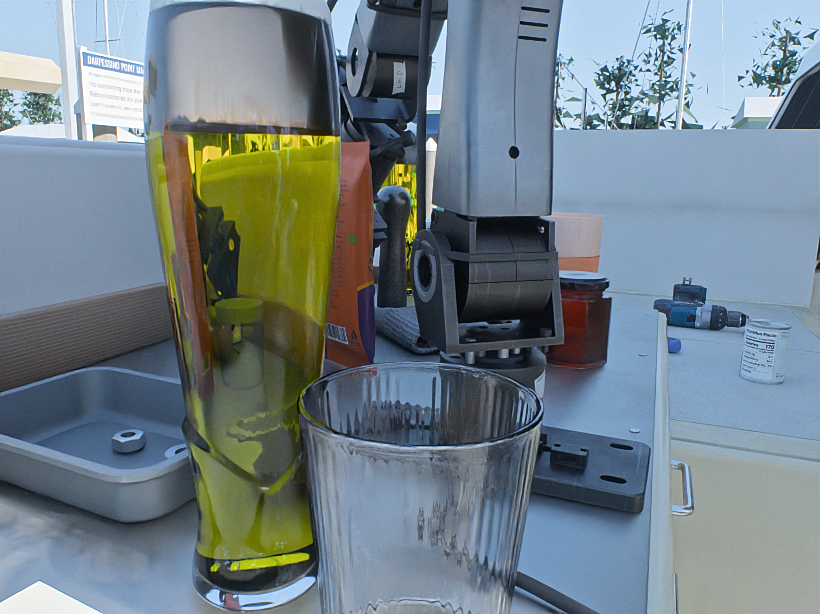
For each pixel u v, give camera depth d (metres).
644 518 0.325
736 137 1.974
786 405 1.065
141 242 0.639
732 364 1.302
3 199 0.499
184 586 0.264
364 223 0.510
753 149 1.962
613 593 0.265
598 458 0.369
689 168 2.040
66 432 0.412
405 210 0.765
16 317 0.492
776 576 0.878
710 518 0.899
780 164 1.942
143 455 0.381
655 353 0.637
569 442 0.391
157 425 0.420
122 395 0.436
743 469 0.871
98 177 0.583
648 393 0.517
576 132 2.152
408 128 0.856
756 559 0.885
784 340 1.159
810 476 0.840
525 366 0.360
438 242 0.358
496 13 0.334
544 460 0.365
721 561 0.903
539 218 0.374
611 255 2.178
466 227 0.351
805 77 4.395
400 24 0.482
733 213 2.014
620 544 0.301
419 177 0.397
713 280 2.071
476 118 0.342
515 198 0.355
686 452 0.898
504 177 0.351
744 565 0.892
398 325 0.646
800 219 1.947
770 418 1.005
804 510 0.850
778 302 2.010
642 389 0.527
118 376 0.438
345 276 0.522
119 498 0.298
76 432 0.413
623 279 2.177
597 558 0.290
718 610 0.917
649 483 0.363
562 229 0.677
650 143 2.071
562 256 0.683
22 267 0.520
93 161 0.576
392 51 0.503
